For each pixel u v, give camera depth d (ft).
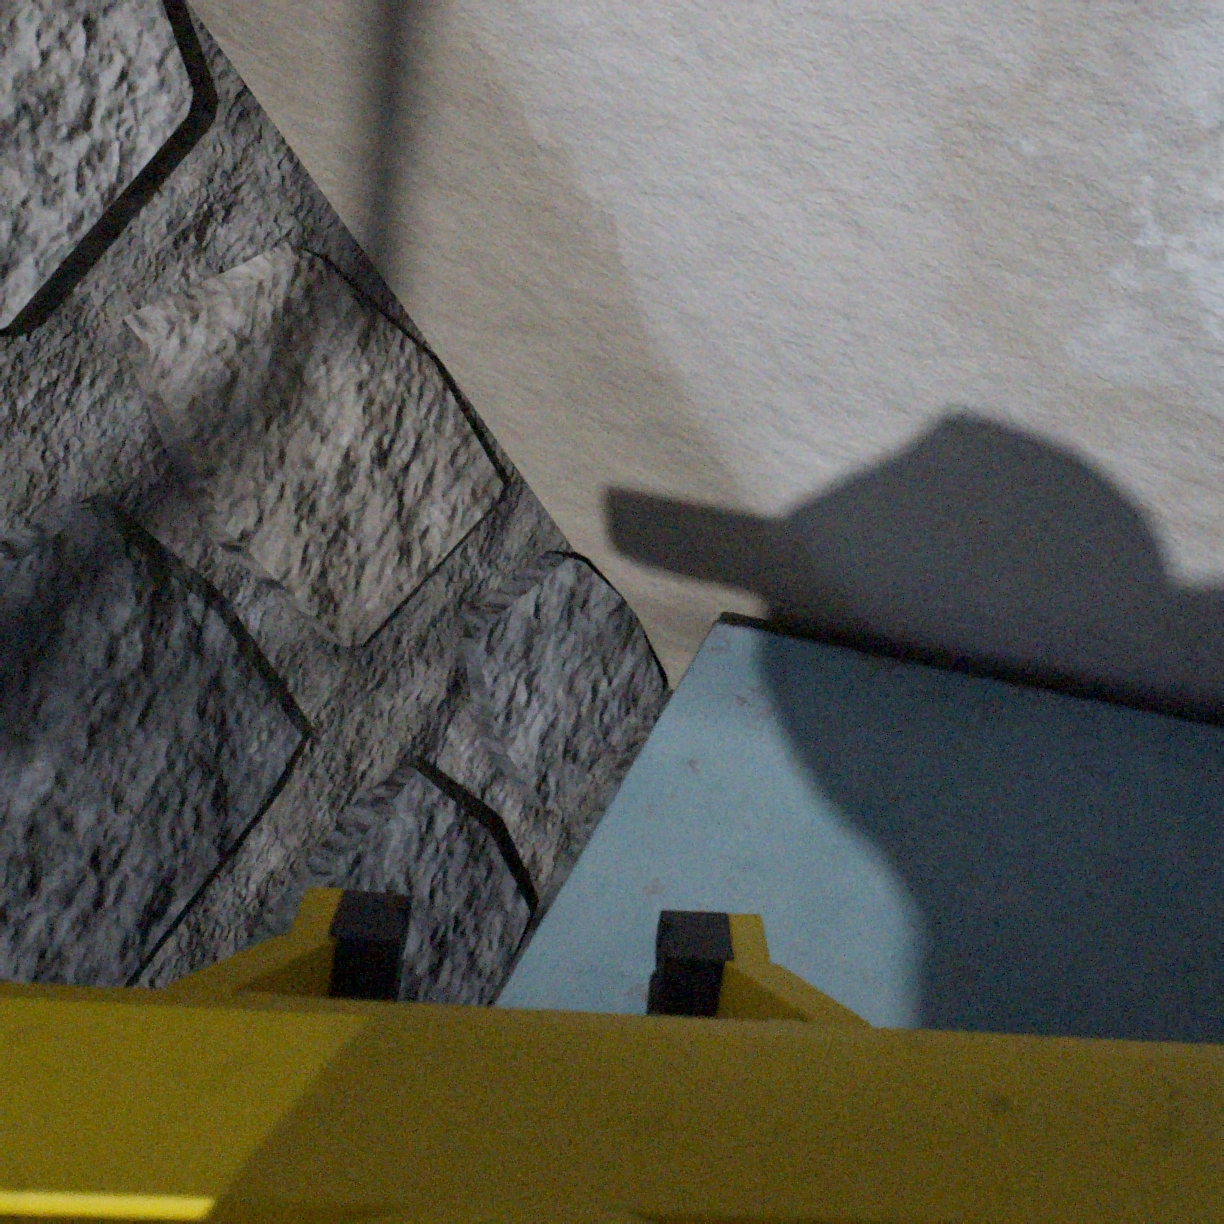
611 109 1.764
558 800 2.471
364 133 2.007
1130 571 1.923
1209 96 1.397
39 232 1.788
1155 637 1.994
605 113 1.774
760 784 2.122
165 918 1.921
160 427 1.940
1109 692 2.127
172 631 1.930
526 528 2.452
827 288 1.811
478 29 1.772
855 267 1.764
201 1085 0.543
